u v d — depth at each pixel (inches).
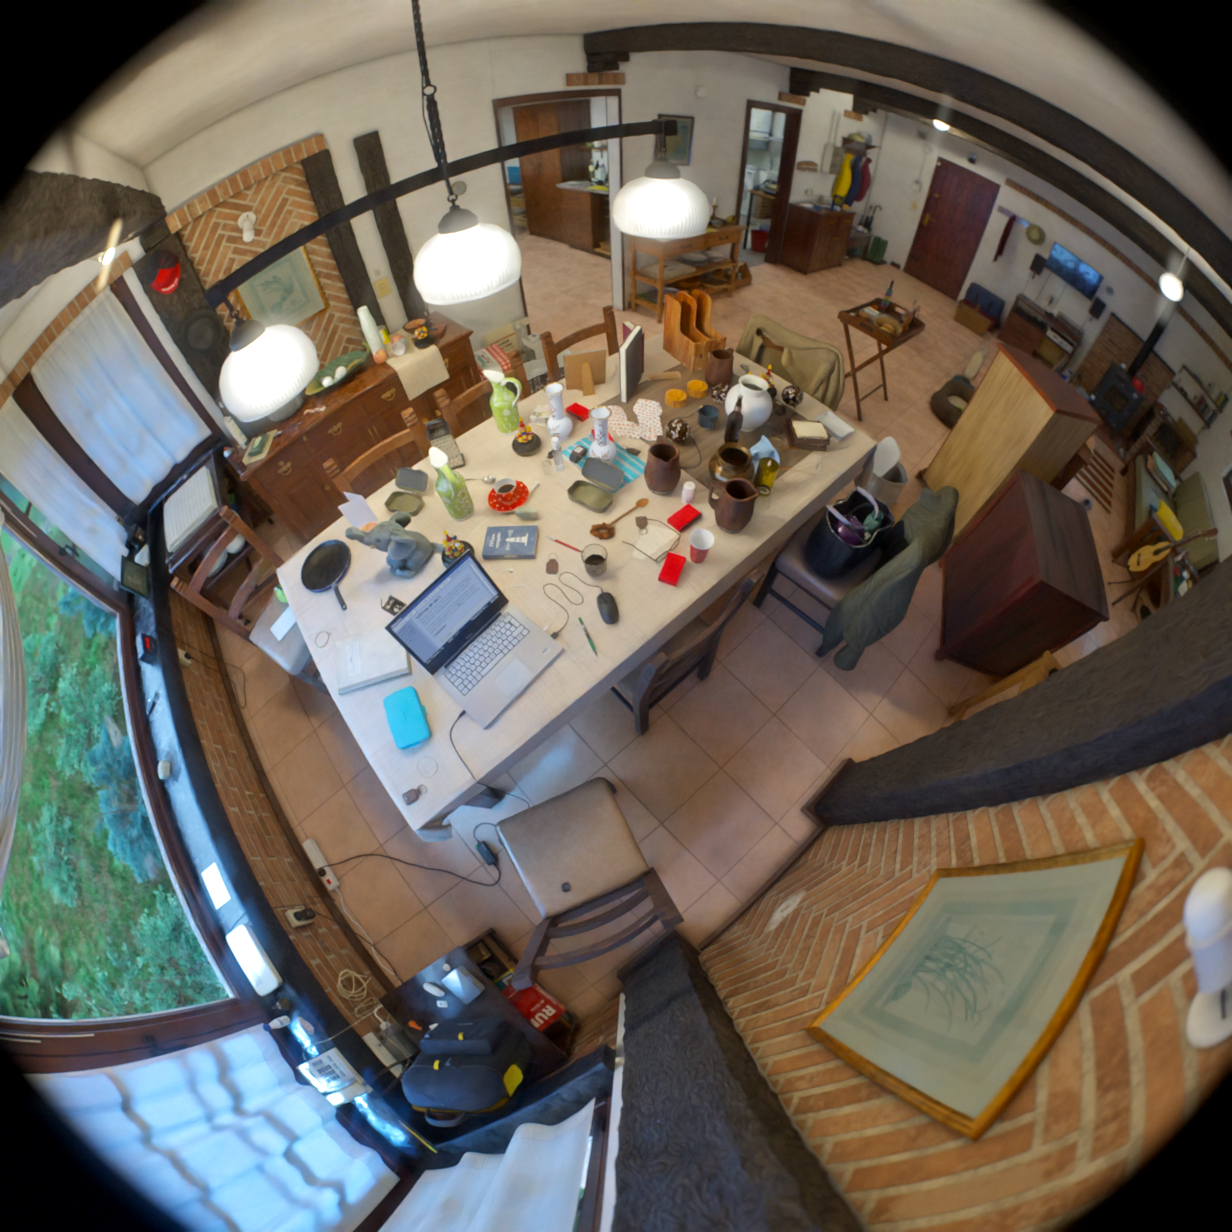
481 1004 46.37
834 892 46.53
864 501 71.30
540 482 66.51
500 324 116.09
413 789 47.79
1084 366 130.15
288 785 75.08
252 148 33.12
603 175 139.09
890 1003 21.33
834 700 82.32
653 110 77.35
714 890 68.62
